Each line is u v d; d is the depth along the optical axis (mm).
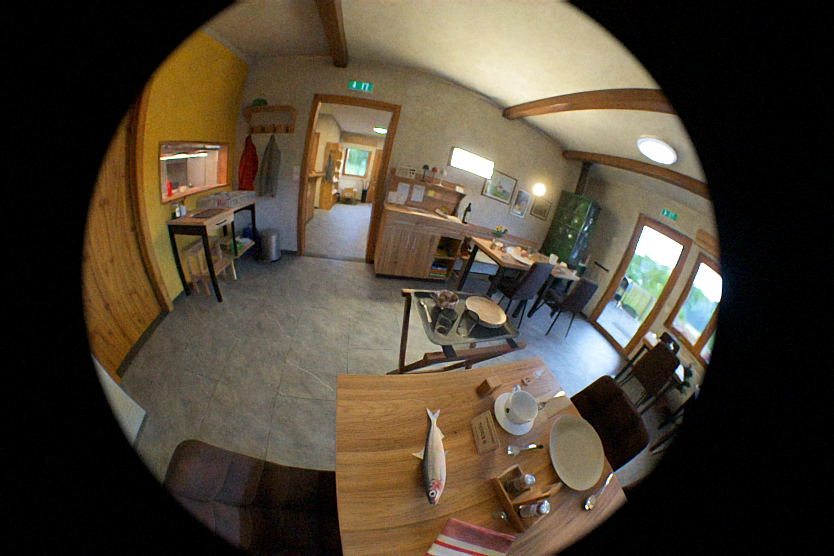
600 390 419
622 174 1620
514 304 2614
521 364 621
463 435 375
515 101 1574
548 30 379
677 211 905
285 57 1145
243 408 762
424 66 1412
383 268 2351
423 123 1940
